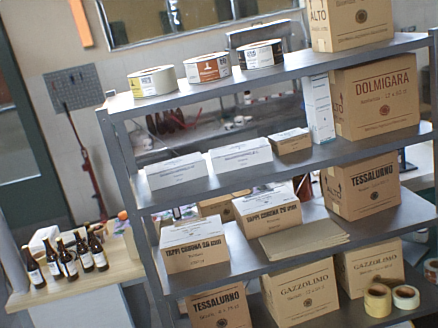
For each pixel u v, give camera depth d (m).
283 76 1.433
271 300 1.920
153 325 2.714
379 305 1.832
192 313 1.830
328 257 1.865
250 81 1.419
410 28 4.639
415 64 1.622
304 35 4.444
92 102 4.293
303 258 1.661
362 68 1.588
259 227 1.847
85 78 4.215
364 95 1.620
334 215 1.899
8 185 4.364
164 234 1.803
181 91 1.494
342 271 2.026
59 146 4.387
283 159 1.644
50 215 4.531
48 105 4.250
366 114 1.644
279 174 1.537
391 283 1.997
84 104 4.305
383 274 1.975
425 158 2.452
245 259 1.719
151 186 1.615
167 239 1.756
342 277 2.051
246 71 1.616
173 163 1.668
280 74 1.429
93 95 4.275
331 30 1.563
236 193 2.186
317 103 1.663
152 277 1.573
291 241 1.704
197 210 2.501
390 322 1.831
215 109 4.544
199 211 2.322
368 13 1.577
